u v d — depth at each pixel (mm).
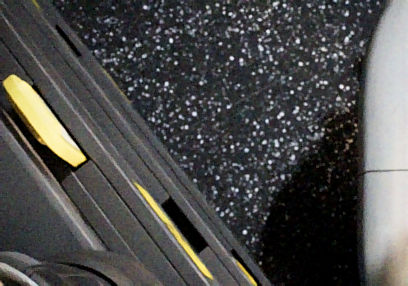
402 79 865
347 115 1134
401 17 879
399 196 847
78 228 434
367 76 882
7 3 805
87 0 1212
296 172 1131
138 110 1175
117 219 457
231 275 735
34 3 811
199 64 1174
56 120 467
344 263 1103
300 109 1144
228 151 1148
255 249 1122
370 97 871
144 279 406
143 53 1187
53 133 435
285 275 1111
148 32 1191
